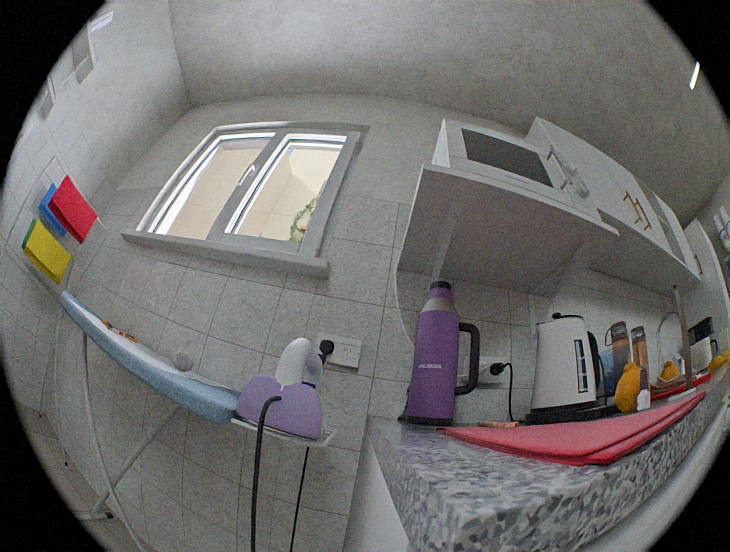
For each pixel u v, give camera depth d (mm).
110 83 476
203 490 401
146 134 1047
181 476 404
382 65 1182
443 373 441
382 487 138
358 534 190
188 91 1251
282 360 307
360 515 223
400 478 99
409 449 132
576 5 379
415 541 50
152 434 321
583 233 473
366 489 232
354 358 617
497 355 667
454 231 578
